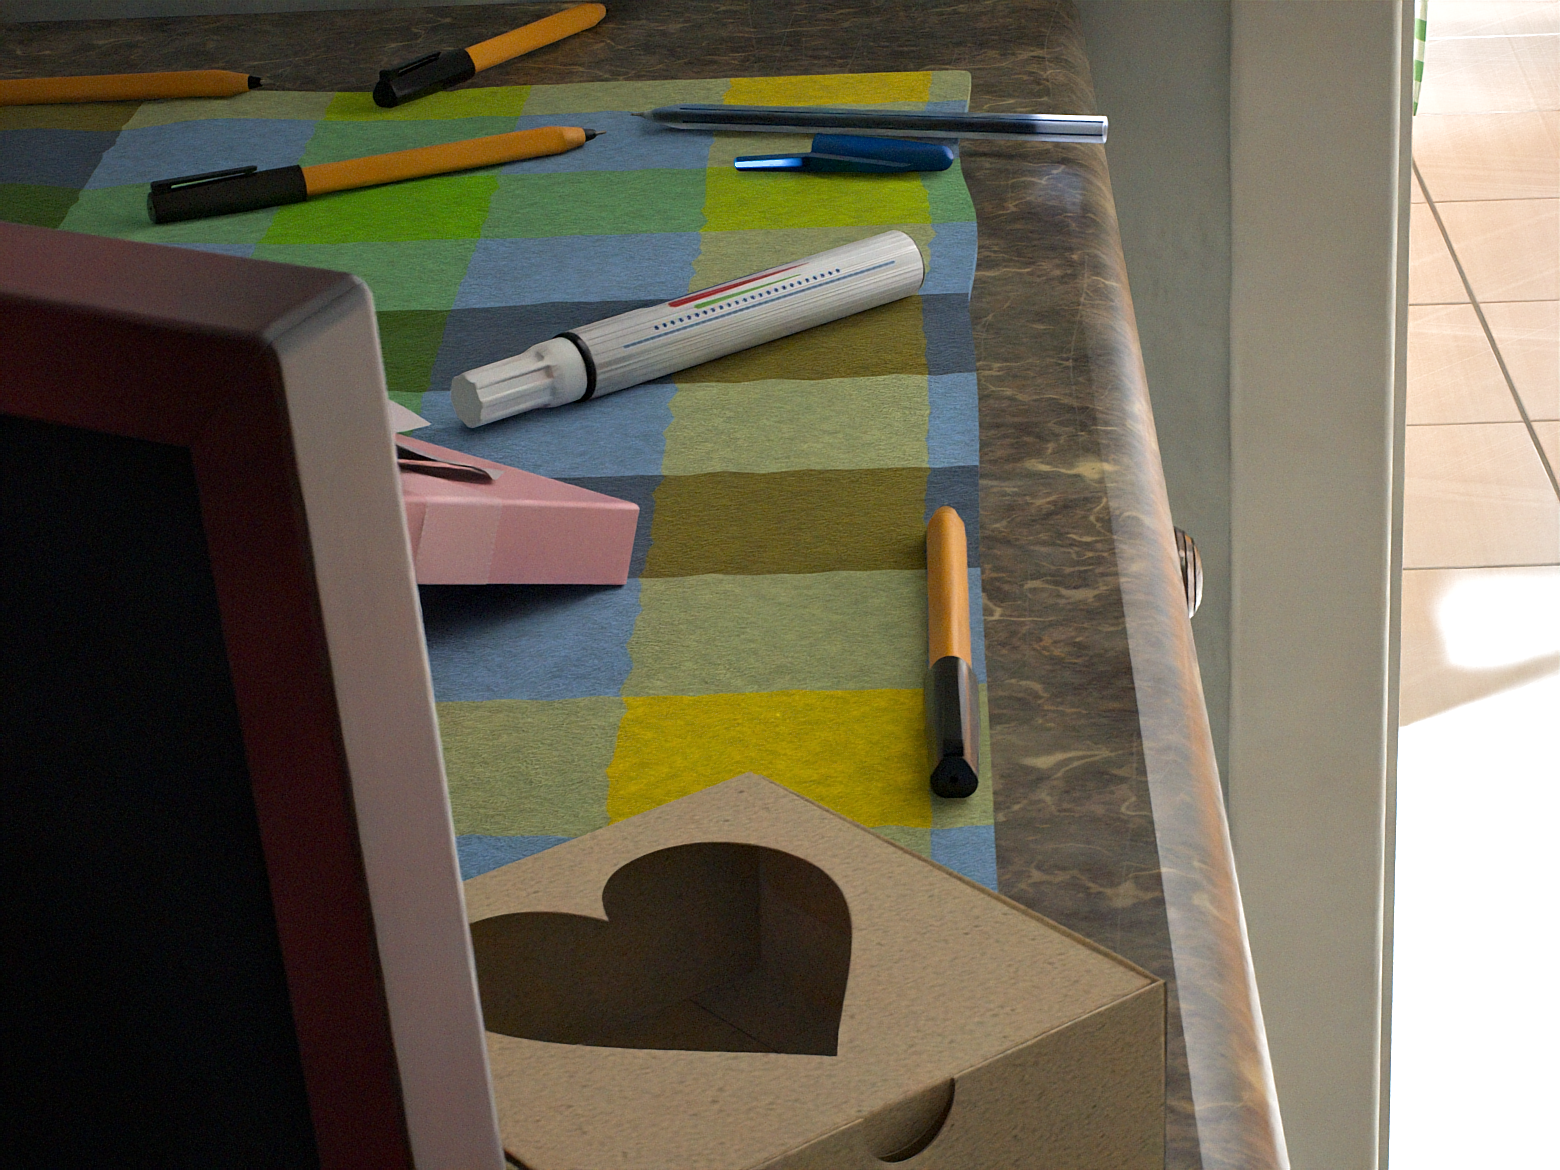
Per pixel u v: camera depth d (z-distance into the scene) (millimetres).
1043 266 994
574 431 884
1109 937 652
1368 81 1277
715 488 846
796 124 1102
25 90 1174
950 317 947
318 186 1065
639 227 1029
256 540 369
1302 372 1320
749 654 758
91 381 370
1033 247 1009
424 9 1281
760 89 1154
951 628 745
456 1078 406
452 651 765
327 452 366
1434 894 2576
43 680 410
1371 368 1319
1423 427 3399
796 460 860
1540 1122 2299
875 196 1046
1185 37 1287
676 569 804
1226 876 685
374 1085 397
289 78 1206
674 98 1149
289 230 1041
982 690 738
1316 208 1296
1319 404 1325
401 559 380
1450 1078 2351
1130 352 943
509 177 1079
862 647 760
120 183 1089
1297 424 1328
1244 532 1345
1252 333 1315
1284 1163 598
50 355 372
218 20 1281
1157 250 1318
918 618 774
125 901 420
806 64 1193
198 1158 435
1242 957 658
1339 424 1327
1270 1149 596
